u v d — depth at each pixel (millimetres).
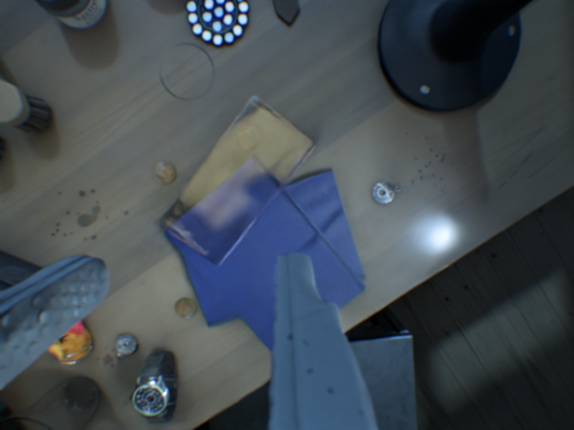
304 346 52
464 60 291
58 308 81
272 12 306
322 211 321
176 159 323
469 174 328
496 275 1282
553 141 325
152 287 340
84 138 319
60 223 330
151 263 336
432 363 1328
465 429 1370
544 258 1275
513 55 303
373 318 641
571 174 330
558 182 331
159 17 305
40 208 327
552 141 325
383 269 340
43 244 332
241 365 353
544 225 1258
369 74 314
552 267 1281
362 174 327
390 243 337
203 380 354
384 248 337
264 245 311
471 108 320
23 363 70
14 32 305
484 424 1368
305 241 311
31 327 72
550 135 324
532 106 320
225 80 313
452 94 304
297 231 309
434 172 328
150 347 349
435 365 1330
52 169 322
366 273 341
